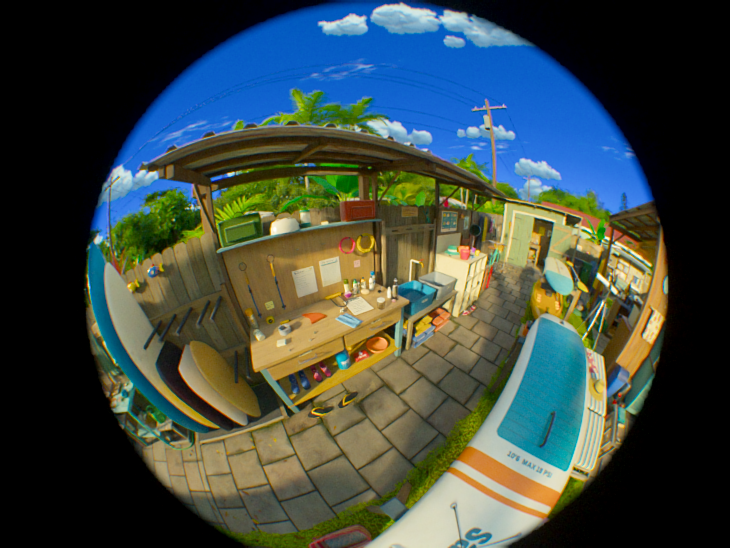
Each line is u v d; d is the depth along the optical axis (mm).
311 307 1643
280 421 1239
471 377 1685
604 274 1662
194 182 476
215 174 713
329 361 1832
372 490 713
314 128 489
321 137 600
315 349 1236
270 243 1252
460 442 1031
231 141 370
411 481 771
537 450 329
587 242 3229
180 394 558
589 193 13521
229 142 370
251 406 1135
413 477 796
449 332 2448
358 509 538
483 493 258
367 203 1538
